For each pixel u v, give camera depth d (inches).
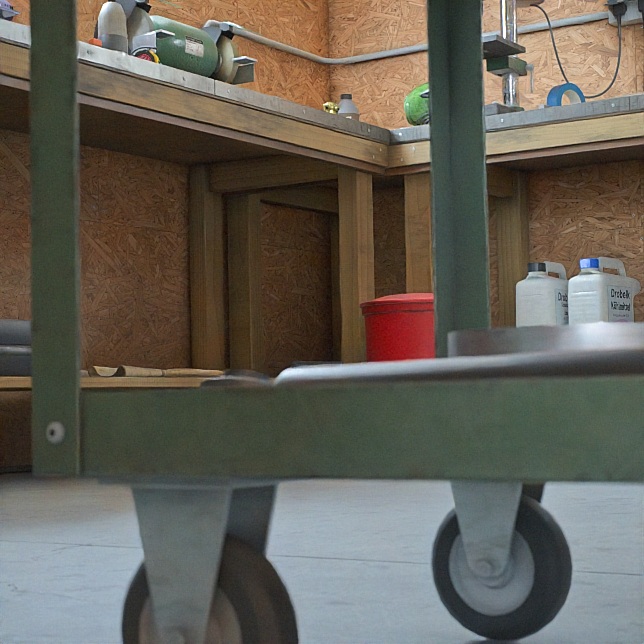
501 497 35.82
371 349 136.08
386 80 180.15
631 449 19.86
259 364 161.63
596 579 48.44
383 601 44.25
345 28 183.93
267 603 25.31
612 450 20.02
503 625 35.92
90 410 25.60
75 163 25.89
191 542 25.80
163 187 155.72
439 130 39.72
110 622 41.05
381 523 72.26
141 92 116.24
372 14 181.68
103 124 134.81
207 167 158.12
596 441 20.16
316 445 22.83
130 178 151.22
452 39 40.32
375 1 181.49
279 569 53.28
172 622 25.99
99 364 145.83
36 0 26.59
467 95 39.99
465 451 21.32
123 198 150.14
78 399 25.65
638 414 19.82
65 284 25.90
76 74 26.00
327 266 182.29
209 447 24.05
